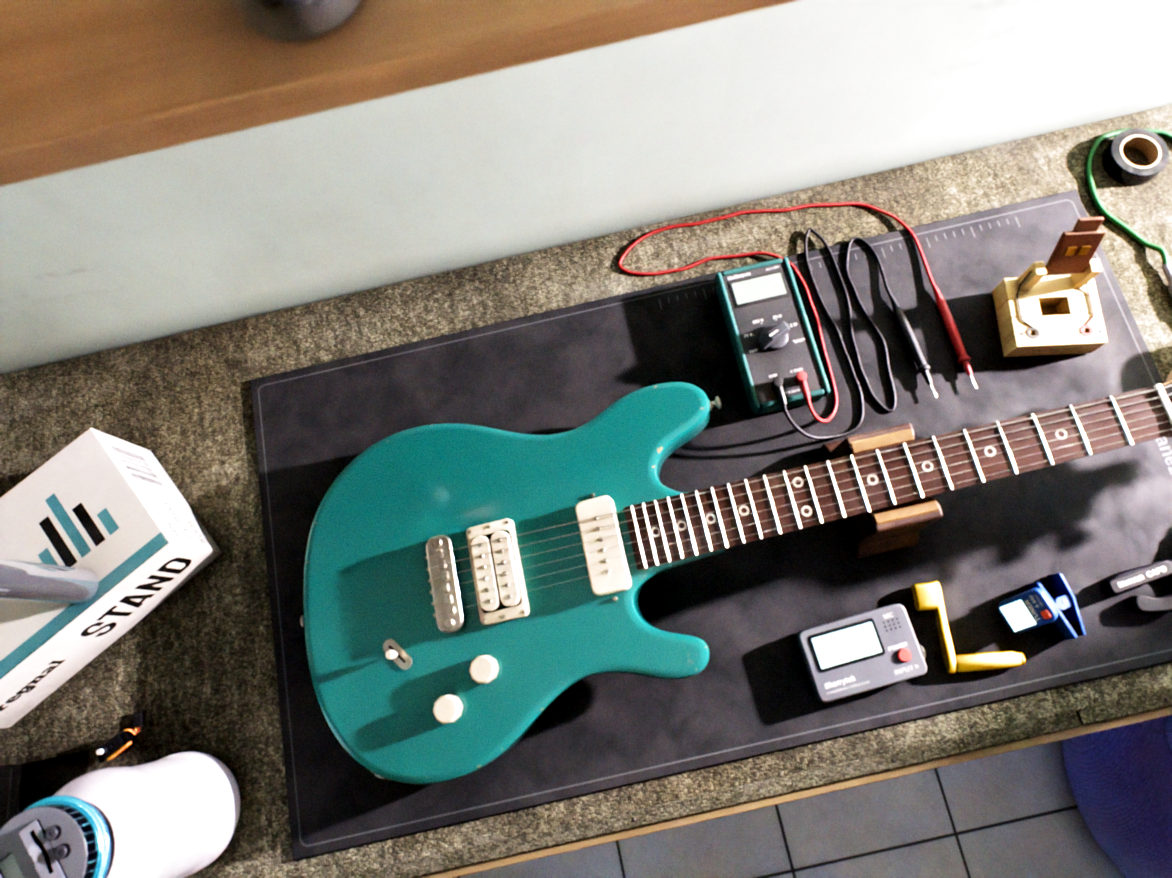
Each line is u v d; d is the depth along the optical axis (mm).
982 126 815
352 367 829
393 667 689
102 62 334
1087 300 756
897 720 695
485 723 664
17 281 714
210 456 817
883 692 702
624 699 717
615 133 696
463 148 671
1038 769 1391
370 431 808
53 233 662
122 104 327
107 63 334
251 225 709
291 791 716
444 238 798
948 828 1376
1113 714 686
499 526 700
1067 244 709
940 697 697
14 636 687
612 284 837
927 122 786
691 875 1386
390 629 699
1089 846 1352
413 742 669
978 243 816
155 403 838
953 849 1366
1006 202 830
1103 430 634
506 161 700
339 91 333
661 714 711
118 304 785
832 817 1394
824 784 692
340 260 796
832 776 689
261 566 780
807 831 1391
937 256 815
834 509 653
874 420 771
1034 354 771
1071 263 727
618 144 712
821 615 724
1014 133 842
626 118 679
